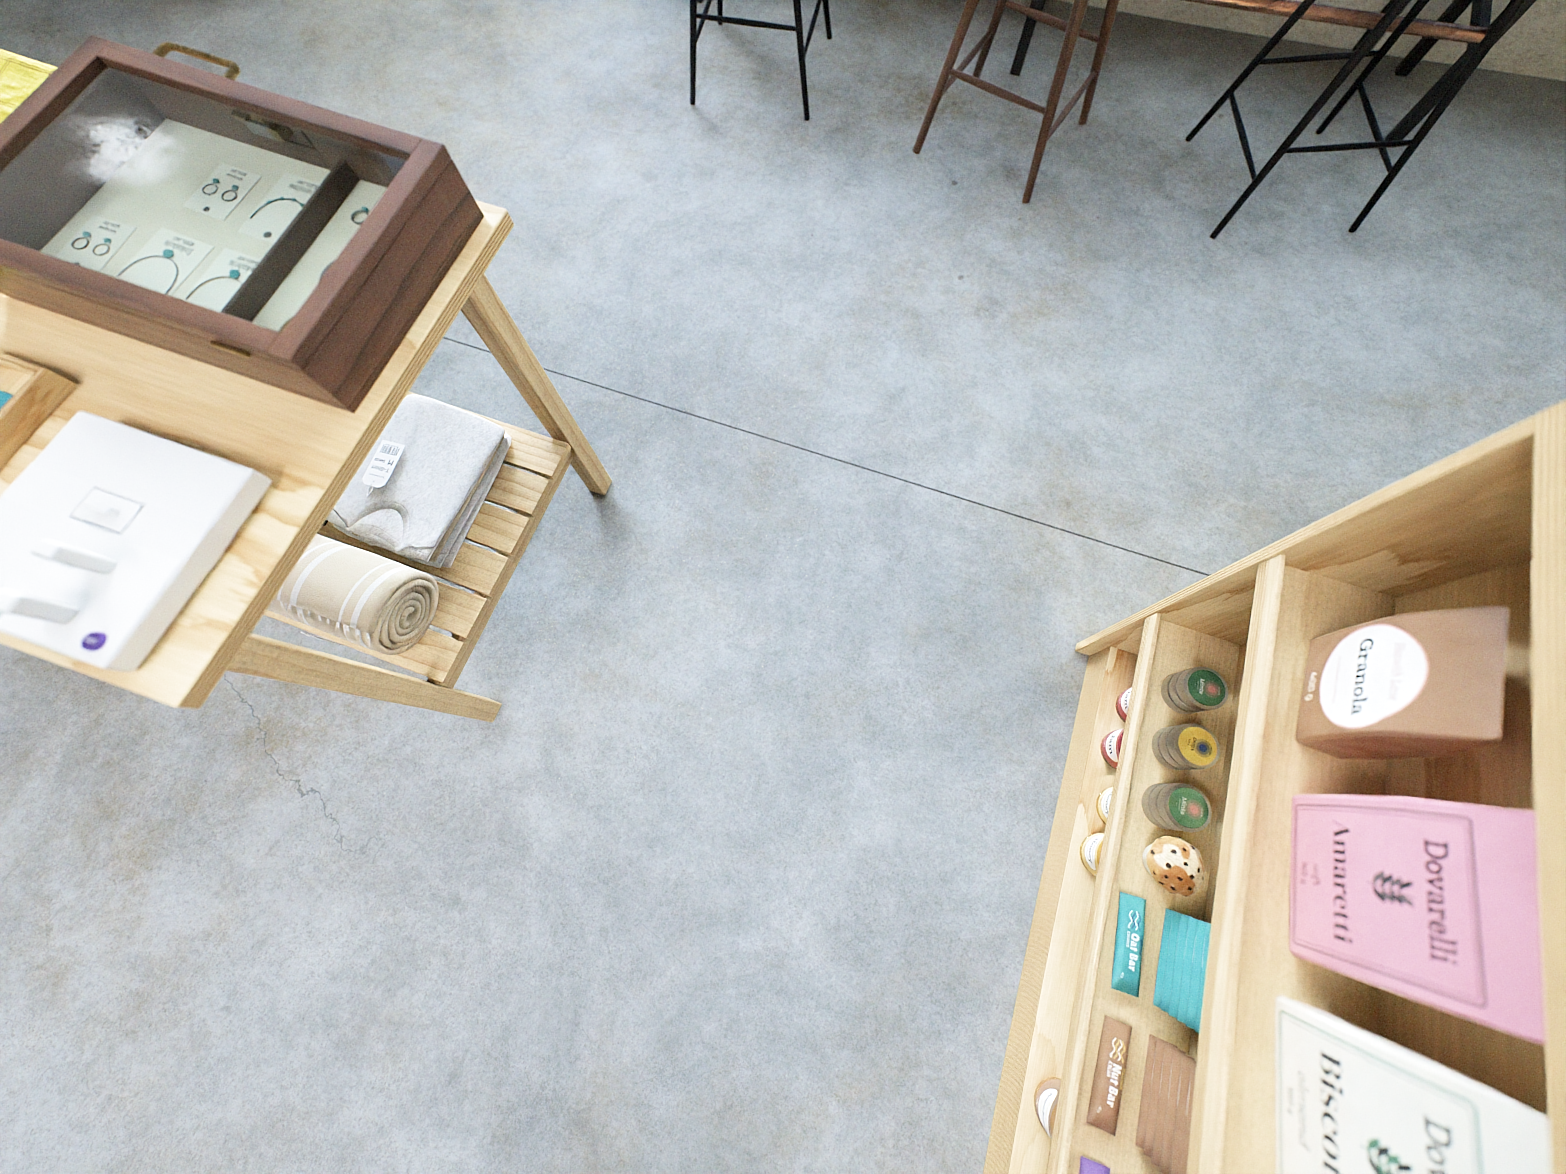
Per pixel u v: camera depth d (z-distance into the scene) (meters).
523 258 1.716
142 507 0.637
